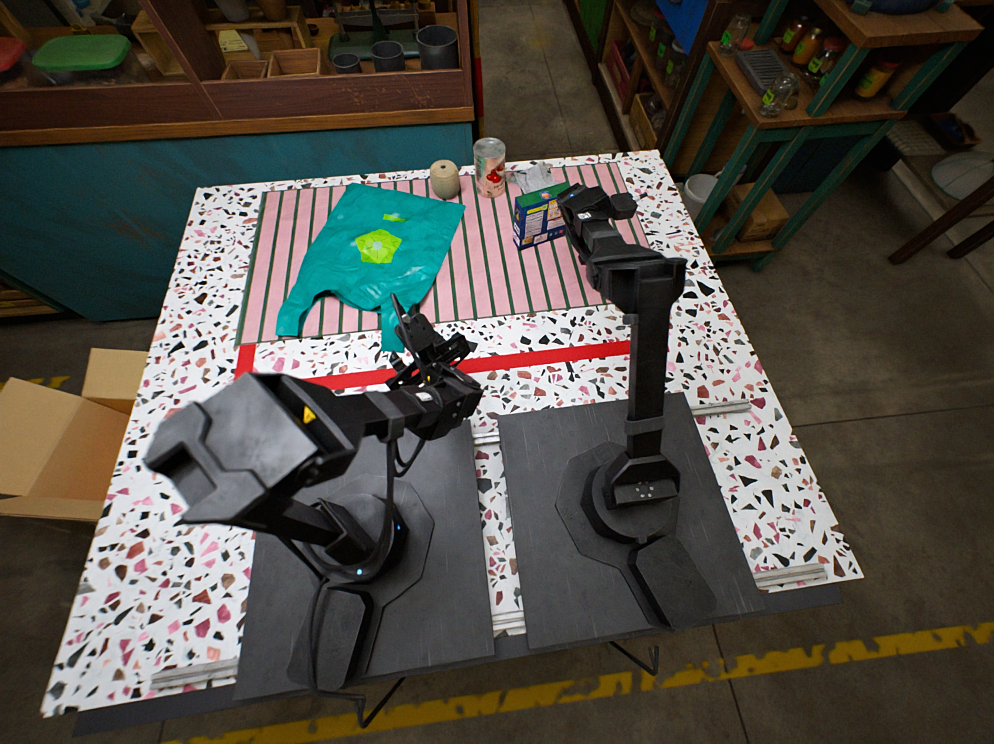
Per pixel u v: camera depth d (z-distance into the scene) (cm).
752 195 150.3
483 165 94.8
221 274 91.3
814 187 215.5
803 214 161.6
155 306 169.4
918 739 116.4
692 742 115.4
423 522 64.6
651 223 99.7
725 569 62.7
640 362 47.2
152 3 84.2
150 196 123.6
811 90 129.5
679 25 159.1
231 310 86.9
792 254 198.6
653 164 109.7
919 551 138.6
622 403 75.1
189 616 61.6
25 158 109.7
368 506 58.6
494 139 96.2
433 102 107.2
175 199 125.5
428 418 44.0
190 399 77.6
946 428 158.7
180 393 78.1
